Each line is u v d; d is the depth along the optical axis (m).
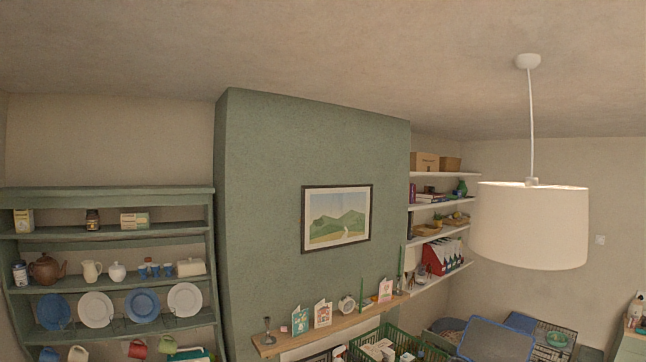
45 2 0.318
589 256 1.700
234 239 1.132
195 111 1.311
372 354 1.385
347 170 1.491
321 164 1.386
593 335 1.537
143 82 0.937
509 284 2.365
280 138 1.243
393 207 1.739
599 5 0.314
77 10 0.384
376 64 0.837
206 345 1.366
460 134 2.337
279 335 1.207
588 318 1.614
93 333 0.886
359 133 1.531
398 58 0.774
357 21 0.569
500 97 1.061
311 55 0.781
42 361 0.664
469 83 0.935
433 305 2.825
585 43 0.462
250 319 1.181
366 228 1.592
